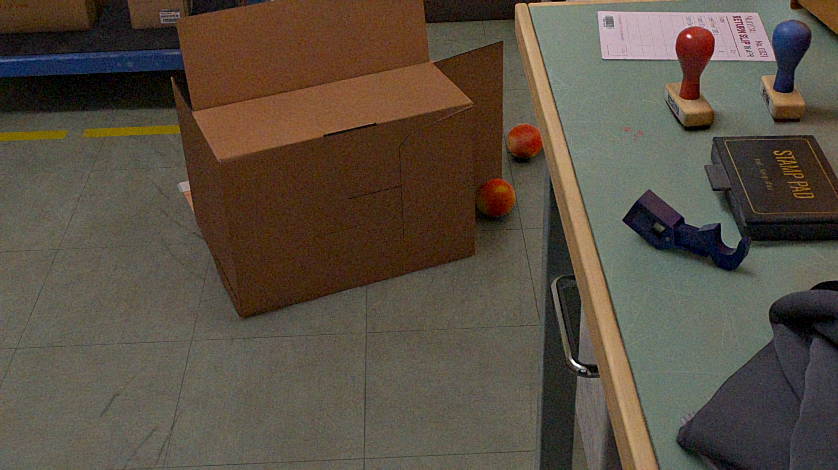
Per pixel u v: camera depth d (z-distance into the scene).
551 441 1.321
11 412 1.809
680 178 0.808
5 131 2.616
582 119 0.887
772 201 0.745
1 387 1.861
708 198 0.784
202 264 2.138
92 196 2.360
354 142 1.897
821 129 0.861
